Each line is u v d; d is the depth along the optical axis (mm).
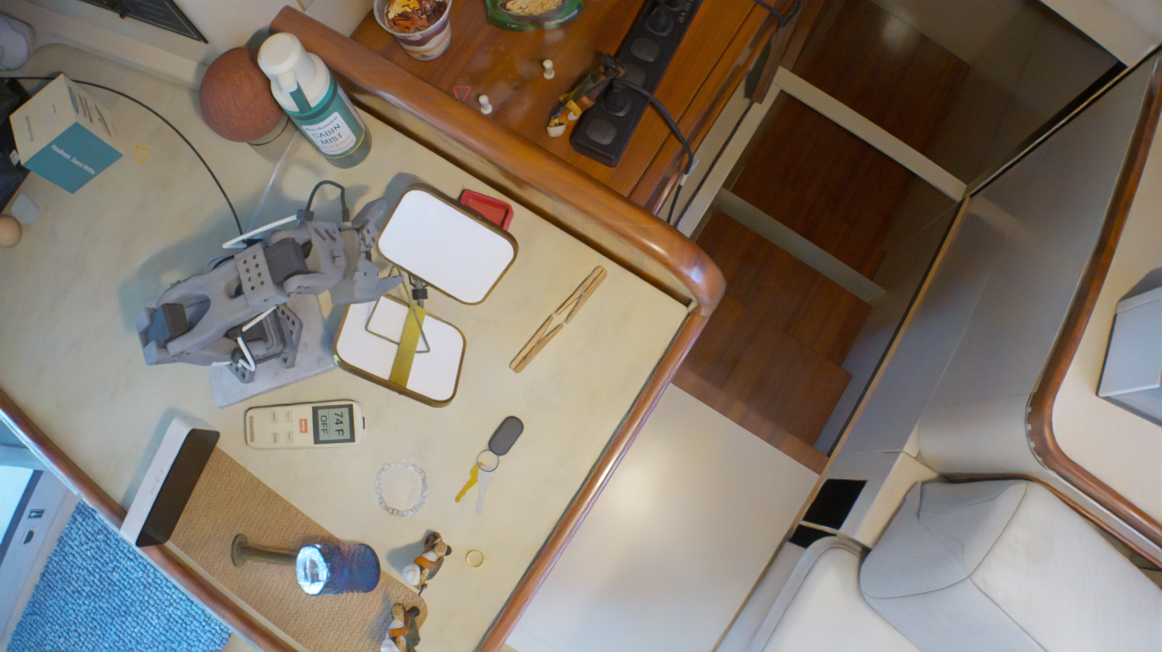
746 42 1048
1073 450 990
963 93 2763
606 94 997
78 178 969
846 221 2808
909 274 2115
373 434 941
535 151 849
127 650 1740
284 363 920
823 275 2337
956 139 2457
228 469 930
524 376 952
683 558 1800
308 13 937
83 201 989
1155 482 981
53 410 942
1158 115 1038
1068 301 1050
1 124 995
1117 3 1089
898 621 1204
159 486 842
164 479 843
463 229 890
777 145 2852
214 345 763
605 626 1775
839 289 2331
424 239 907
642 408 922
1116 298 1024
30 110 876
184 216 984
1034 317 1148
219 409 945
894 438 1503
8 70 939
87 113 917
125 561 1776
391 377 855
